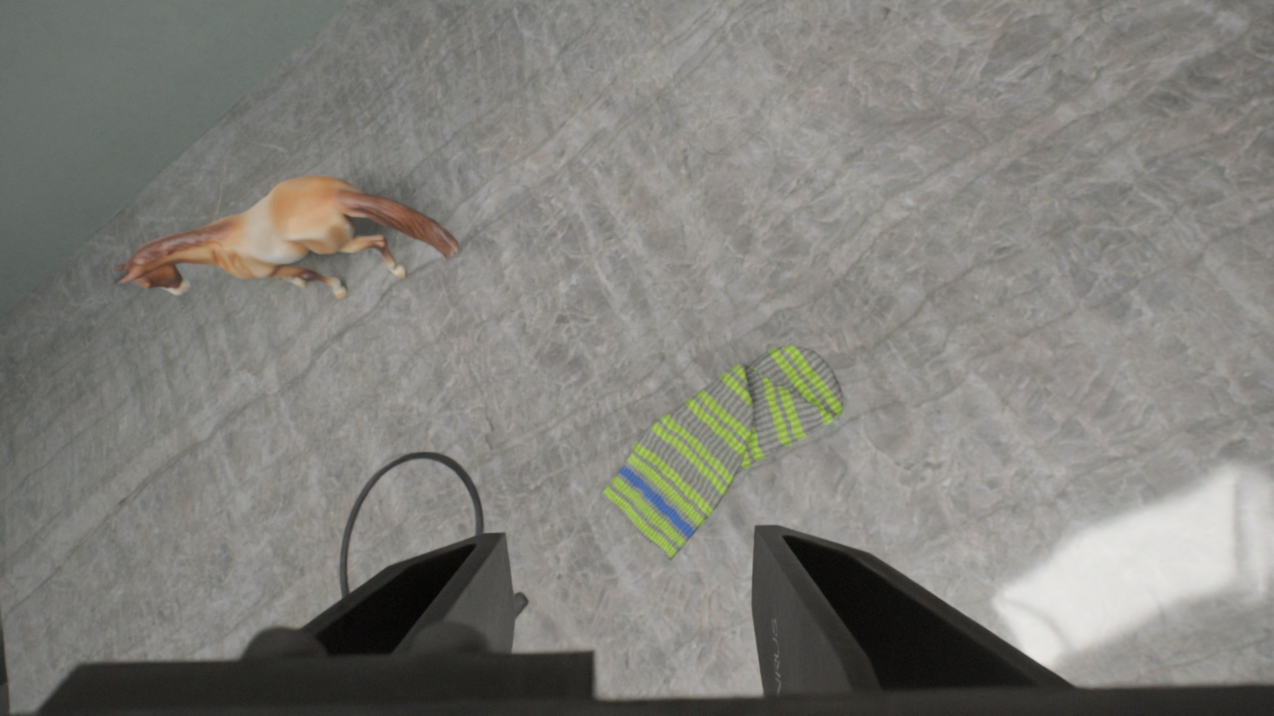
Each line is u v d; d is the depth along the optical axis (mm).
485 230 579
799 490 436
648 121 538
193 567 632
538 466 513
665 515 458
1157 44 409
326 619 72
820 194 471
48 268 900
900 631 74
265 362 650
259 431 635
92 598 678
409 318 592
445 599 68
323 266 646
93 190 838
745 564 440
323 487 591
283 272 568
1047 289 405
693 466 460
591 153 553
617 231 528
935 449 411
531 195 568
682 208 510
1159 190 393
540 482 510
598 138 553
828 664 56
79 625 677
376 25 687
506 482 521
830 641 56
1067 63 426
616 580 471
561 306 534
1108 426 379
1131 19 417
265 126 723
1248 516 348
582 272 533
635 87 549
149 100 778
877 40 478
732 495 452
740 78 514
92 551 692
